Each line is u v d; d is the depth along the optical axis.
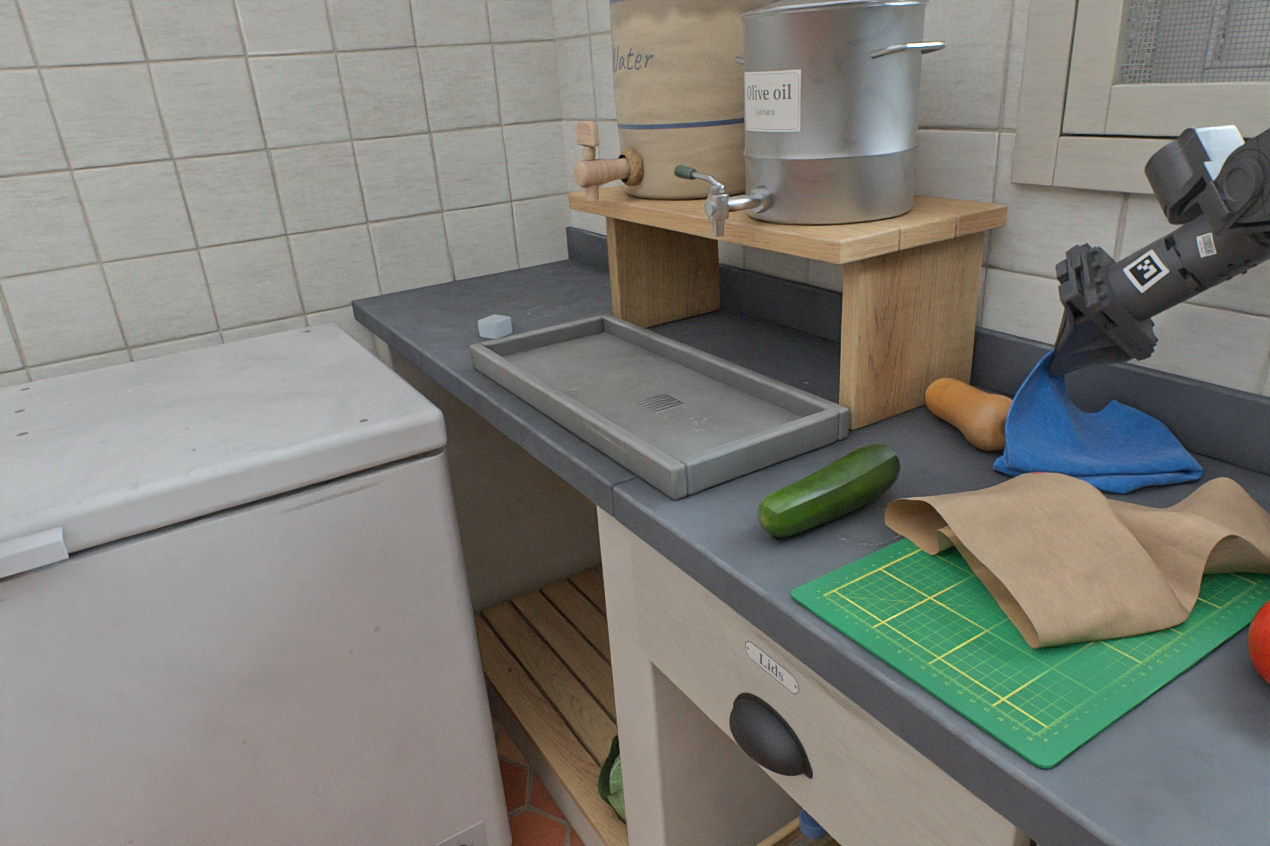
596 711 1.594
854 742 0.632
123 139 1.394
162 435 1.087
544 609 1.908
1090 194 0.868
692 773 1.056
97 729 1.001
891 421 0.947
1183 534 0.594
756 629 0.709
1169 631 0.581
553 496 1.936
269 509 1.029
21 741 0.961
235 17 1.425
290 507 1.042
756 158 0.896
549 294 1.593
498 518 1.876
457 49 1.629
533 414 1.040
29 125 1.325
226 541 1.014
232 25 1.426
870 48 0.807
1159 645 0.568
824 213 0.869
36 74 1.311
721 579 0.710
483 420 1.782
